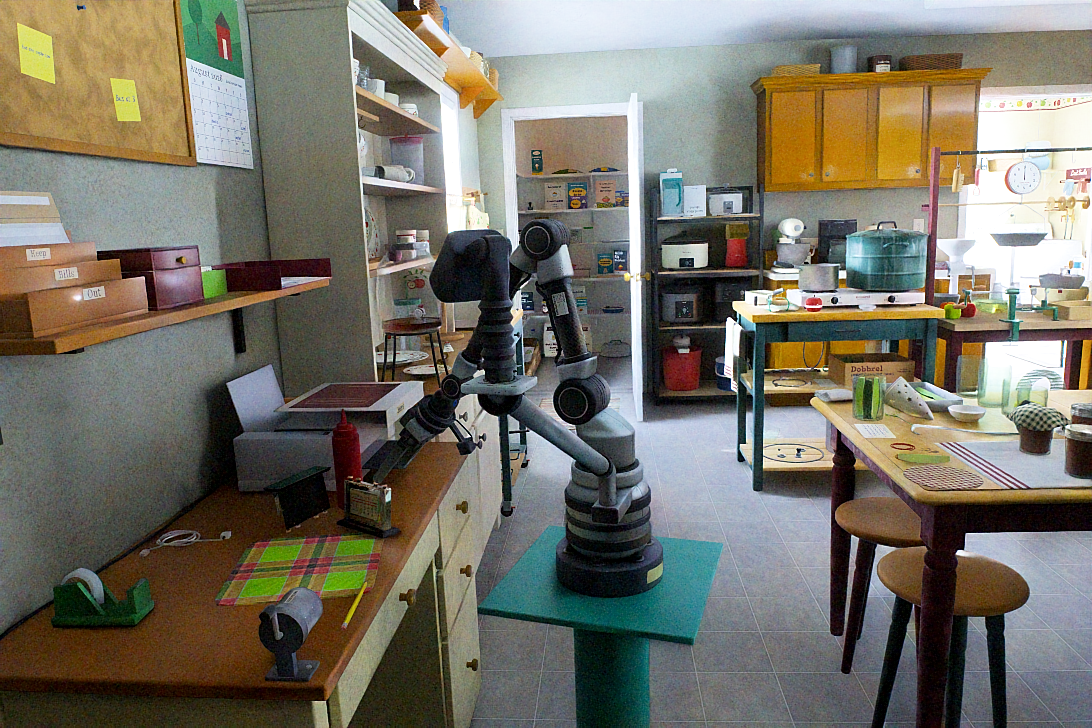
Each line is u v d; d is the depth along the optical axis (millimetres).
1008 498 1507
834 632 2400
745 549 3053
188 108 1645
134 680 999
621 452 1193
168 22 1581
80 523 1312
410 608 1705
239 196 1925
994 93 5239
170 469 1593
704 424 4883
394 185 2405
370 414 1806
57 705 1037
